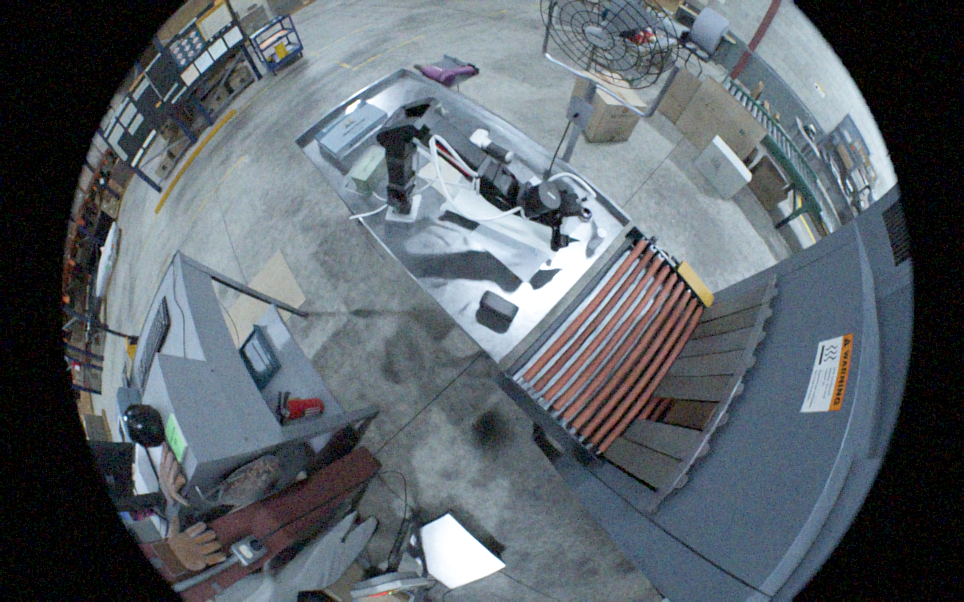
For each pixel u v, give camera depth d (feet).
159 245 5.505
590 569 3.981
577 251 2.770
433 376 4.955
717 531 0.700
